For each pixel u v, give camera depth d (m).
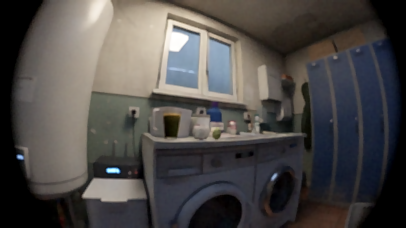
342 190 0.956
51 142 0.382
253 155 0.806
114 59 1.009
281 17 1.466
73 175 0.467
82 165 0.559
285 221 0.959
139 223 0.510
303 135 1.037
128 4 1.093
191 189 0.595
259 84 1.817
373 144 0.773
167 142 0.499
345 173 0.984
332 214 0.853
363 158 0.844
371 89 0.841
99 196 0.460
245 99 1.666
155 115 0.709
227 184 0.662
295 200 1.014
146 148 0.703
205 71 1.503
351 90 1.049
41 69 0.348
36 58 0.323
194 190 0.602
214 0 1.328
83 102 0.596
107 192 0.518
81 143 0.572
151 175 0.519
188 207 0.537
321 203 1.128
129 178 0.752
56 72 0.412
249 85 1.737
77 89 0.537
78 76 0.536
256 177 0.807
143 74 1.125
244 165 0.763
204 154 0.650
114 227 0.445
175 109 0.678
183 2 1.357
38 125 0.335
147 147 0.662
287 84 2.079
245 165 0.767
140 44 1.133
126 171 0.751
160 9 1.264
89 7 0.513
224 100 1.433
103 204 0.434
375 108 0.796
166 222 0.509
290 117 1.953
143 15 1.167
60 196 0.365
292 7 1.260
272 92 1.732
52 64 0.391
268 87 1.700
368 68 0.859
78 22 0.476
